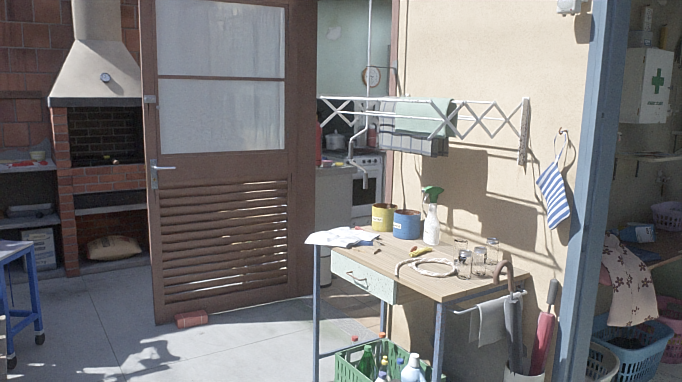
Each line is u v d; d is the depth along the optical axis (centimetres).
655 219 286.9
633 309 204.6
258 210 344.3
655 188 307.9
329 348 301.2
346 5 555.7
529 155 196.8
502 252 212.5
